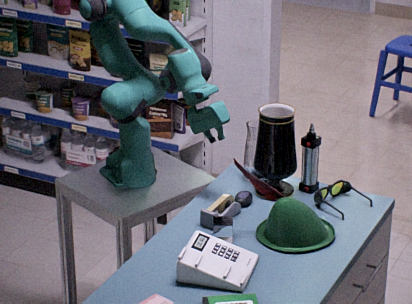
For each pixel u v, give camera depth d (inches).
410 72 257.27
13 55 213.49
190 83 138.18
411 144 240.23
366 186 222.10
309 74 278.01
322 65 283.75
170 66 139.40
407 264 194.81
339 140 242.10
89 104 211.79
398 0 316.48
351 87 270.13
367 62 285.73
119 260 148.98
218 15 203.88
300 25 312.50
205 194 143.02
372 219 136.98
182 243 131.60
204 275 122.23
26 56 214.20
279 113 141.30
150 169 153.88
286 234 129.93
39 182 217.56
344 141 241.63
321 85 271.30
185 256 123.45
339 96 264.91
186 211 138.84
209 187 144.82
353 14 321.39
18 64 211.12
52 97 215.08
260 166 140.20
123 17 143.78
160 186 153.63
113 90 146.49
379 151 237.01
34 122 215.56
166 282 123.74
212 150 216.64
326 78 275.54
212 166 218.18
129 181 153.06
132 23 143.06
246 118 210.09
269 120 137.30
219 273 122.46
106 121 211.86
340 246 130.98
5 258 196.59
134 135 150.34
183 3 195.80
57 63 210.75
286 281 123.94
